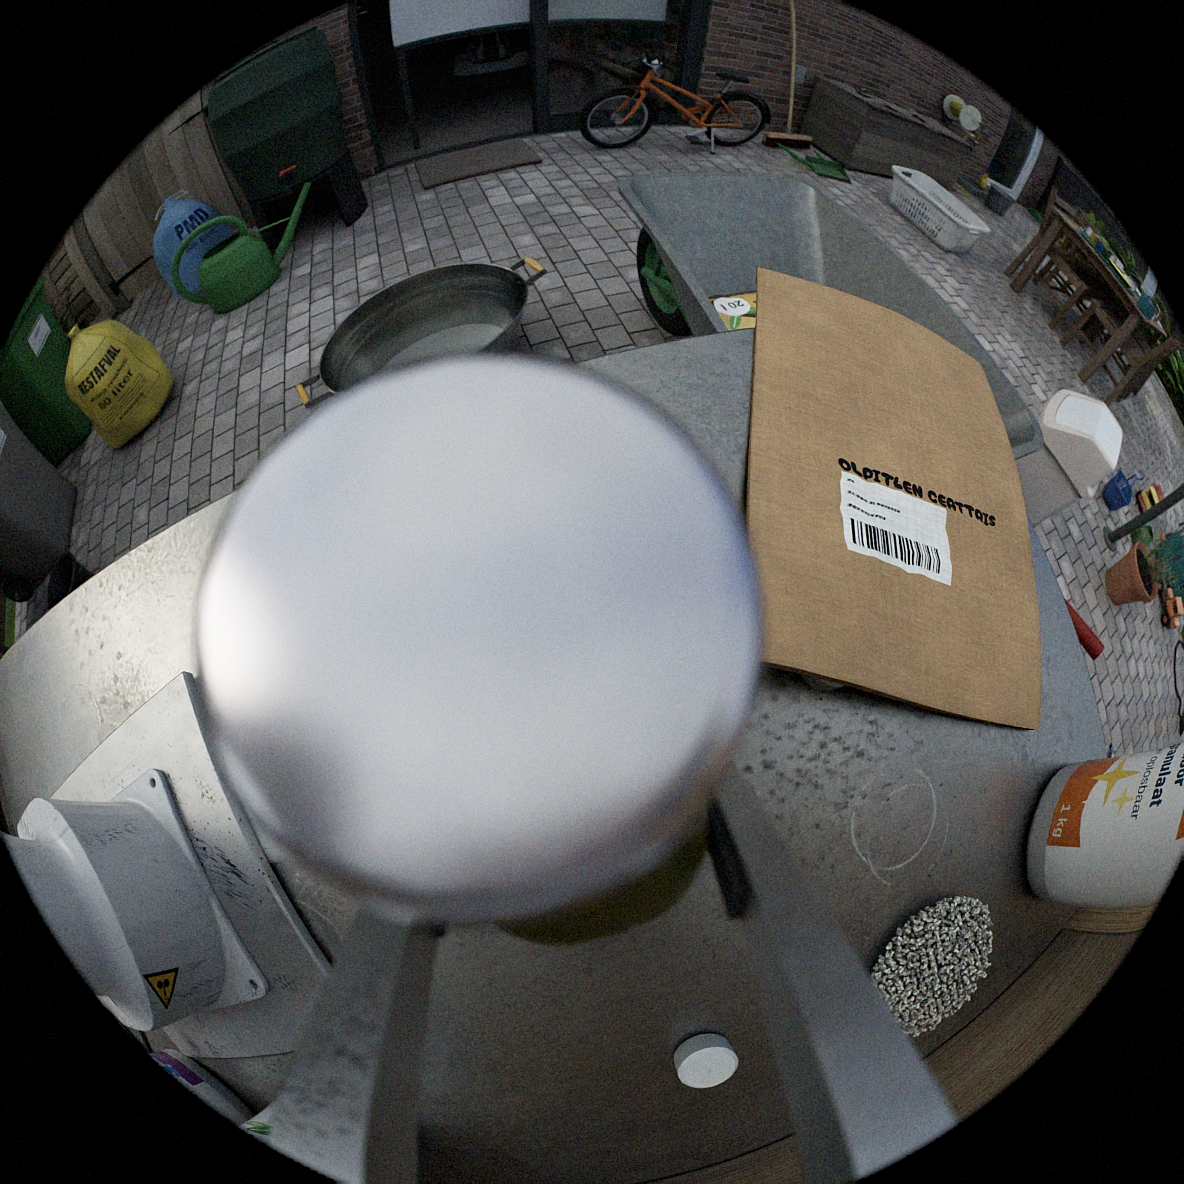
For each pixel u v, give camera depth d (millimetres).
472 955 173
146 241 1282
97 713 190
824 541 222
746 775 201
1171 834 69
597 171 1748
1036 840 177
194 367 1364
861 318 285
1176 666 1129
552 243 1536
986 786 198
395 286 1163
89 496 1197
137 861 125
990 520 241
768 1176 99
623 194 758
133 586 215
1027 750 204
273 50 480
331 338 1097
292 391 1311
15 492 760
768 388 258
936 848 189
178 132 753
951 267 1726
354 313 1127
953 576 226
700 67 1594
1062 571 1223
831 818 195
